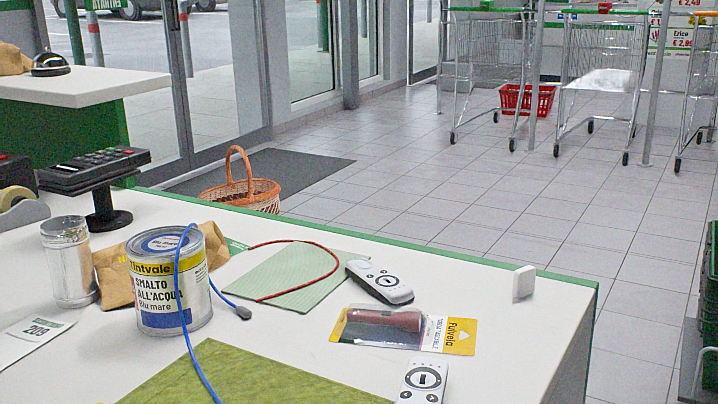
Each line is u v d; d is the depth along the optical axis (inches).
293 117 219.11
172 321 34.27
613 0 265.25
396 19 271.52
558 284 39.07
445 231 136.20
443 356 32.35
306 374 30.89
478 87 280.15
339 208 149.96
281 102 212.01
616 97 255.70
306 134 212.93
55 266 36.64
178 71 167.18
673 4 199.88
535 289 38.55
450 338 33.72
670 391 85.46
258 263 42.64
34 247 45.82
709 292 73.72
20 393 30.31
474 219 142.00
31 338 34.70
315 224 48.63
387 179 168.55
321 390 29.73
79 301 37.47
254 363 31.82
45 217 50.63
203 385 30.27
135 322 36.03
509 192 157.43
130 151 49.24
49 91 52.14
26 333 35.19
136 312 35.14
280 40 206.40
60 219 37.37
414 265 41.87
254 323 35.66
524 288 37.51
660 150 187.42
